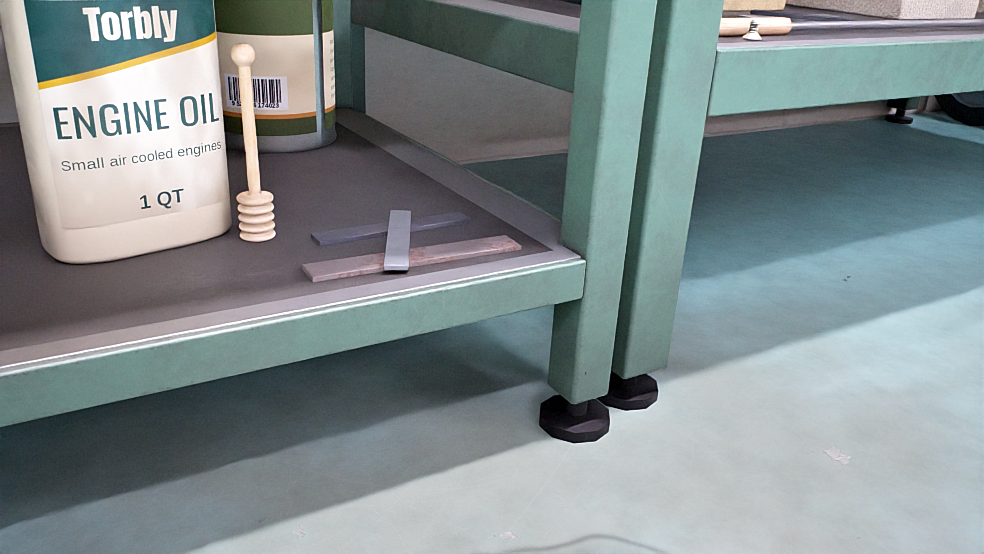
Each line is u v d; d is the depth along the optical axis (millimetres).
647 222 500
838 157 1245
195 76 432
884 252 870
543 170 1097
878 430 550
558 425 521
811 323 699
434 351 620
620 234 477
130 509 441
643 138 487
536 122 1138
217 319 380
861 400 585
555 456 505
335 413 536
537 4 689
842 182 1116
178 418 522
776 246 870
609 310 496
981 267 843
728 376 607
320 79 650
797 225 938
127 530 426
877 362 640
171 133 432
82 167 409
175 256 446
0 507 437
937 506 478
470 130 1088
